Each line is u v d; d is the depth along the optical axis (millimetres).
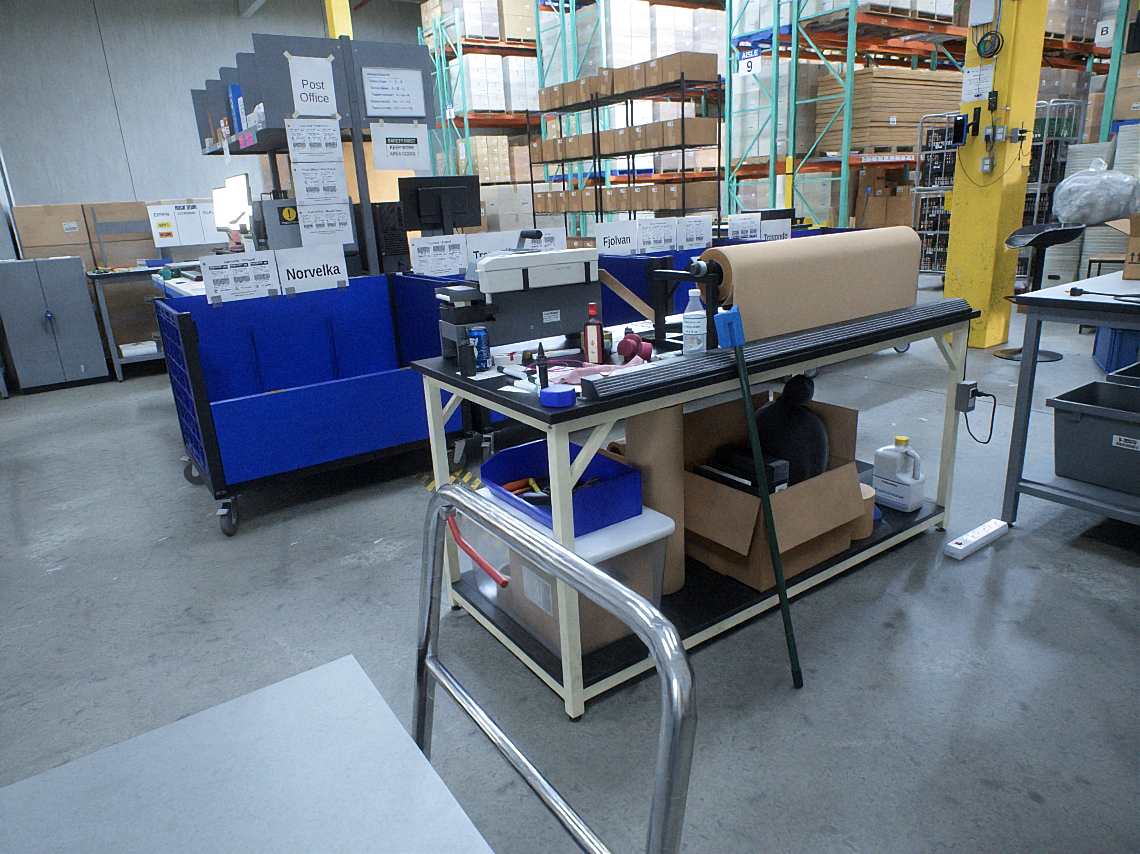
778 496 2254
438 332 3796
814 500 2342
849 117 10719
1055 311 2587
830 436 2532
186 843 713
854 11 10315
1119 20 7899
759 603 2297
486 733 832
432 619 960
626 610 613
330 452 3361
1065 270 6834
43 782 801
